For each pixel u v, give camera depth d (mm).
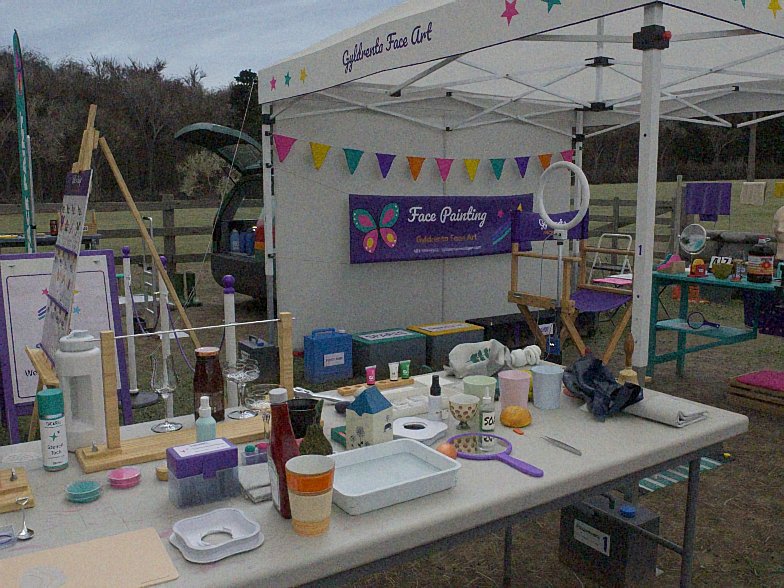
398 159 5288
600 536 2233
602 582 2240
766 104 4855
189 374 4828
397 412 1634
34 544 1040
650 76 2142
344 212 5084
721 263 4269
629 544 2152
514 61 5271
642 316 2242
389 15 4238
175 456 1162
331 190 5009
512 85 5639
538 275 6229
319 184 4949
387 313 5393
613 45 5198
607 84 5770
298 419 1437
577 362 1702
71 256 2624
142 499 1202
